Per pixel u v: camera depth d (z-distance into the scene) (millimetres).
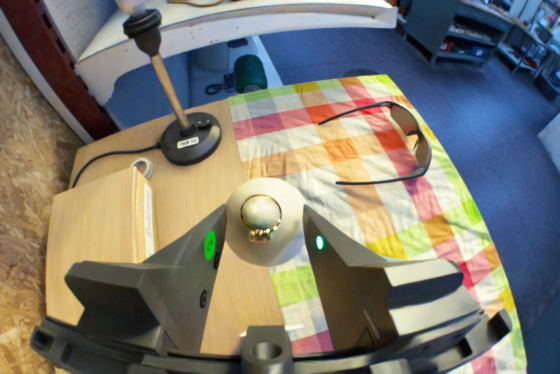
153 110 613
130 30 151
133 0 129
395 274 51
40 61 189
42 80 215
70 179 310
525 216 1096
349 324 71
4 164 158
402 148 324
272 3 287
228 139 329
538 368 406
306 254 253
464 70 1905
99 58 256
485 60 1883
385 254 252
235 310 225
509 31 2015
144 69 563
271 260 133
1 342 85
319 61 1744
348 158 314
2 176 154
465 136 1410
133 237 201
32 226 200
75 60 239
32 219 203
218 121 332
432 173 304
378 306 53
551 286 830
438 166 311
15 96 173
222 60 1338
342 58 1783
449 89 1680
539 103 1871
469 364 177
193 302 77
